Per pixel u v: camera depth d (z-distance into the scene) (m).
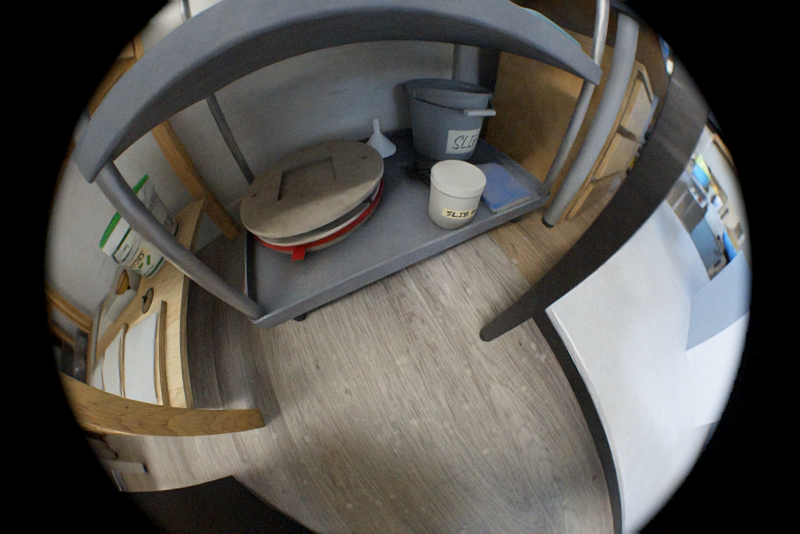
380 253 0.351
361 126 0.575
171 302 0.235
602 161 0.297
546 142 0.435
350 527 0.185
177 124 0.229
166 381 0.159
